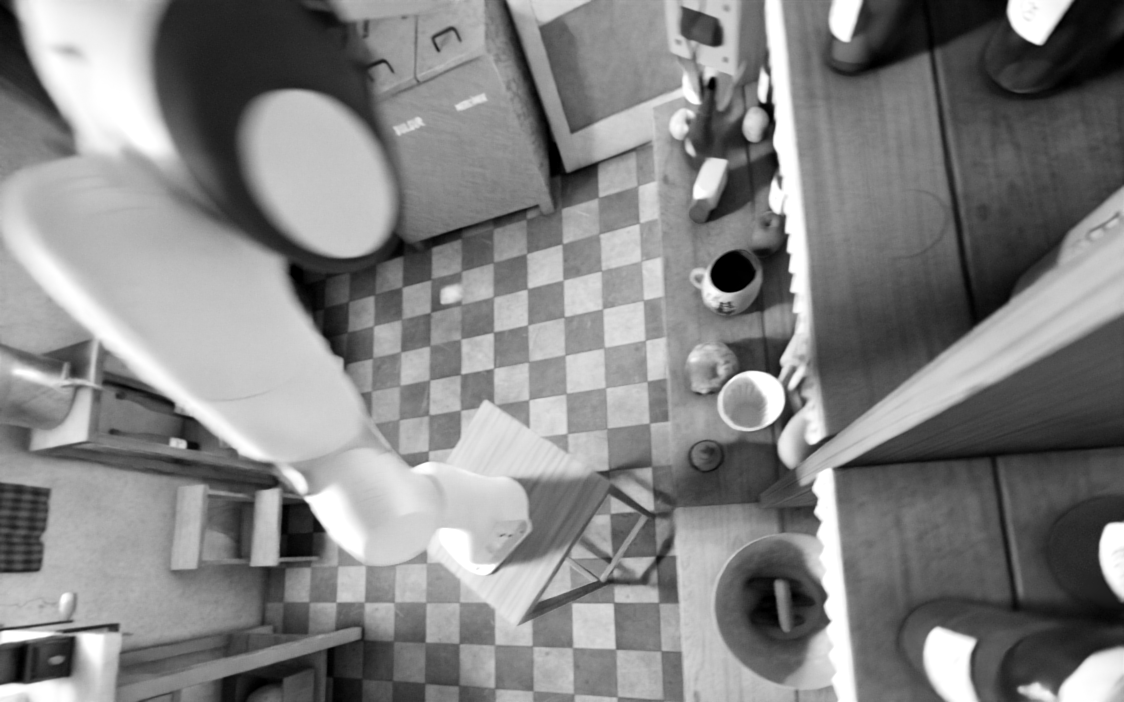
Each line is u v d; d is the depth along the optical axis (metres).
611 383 1.601
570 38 1.300
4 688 1.123
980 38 0.301
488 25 1.190
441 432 1.814
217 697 1.797
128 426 1.564
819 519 0.621
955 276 0.289
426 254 1.948
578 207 1.728
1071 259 0.112
